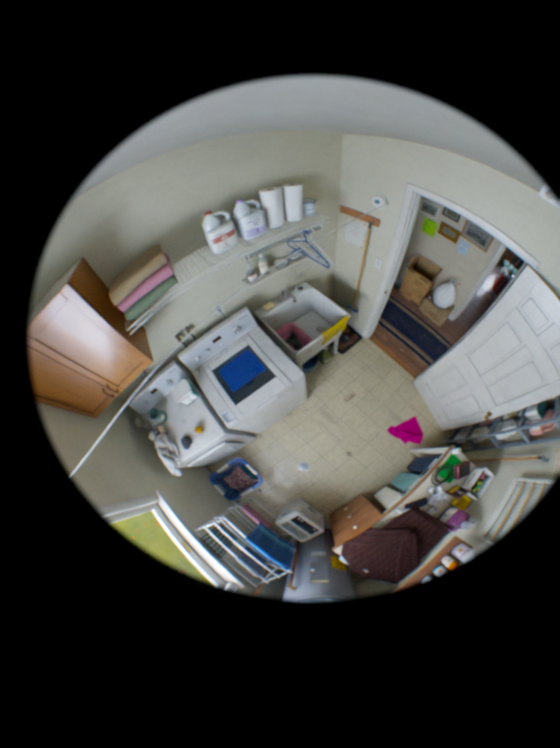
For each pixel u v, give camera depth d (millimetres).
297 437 1994
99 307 496
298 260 1552
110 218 412
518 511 322
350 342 2514
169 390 1307
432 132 249
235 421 1239
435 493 838
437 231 2025
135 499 485
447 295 2301
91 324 464
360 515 1070
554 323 485
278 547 707
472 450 1345
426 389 2050
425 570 316
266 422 1775
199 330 1483
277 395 1395
